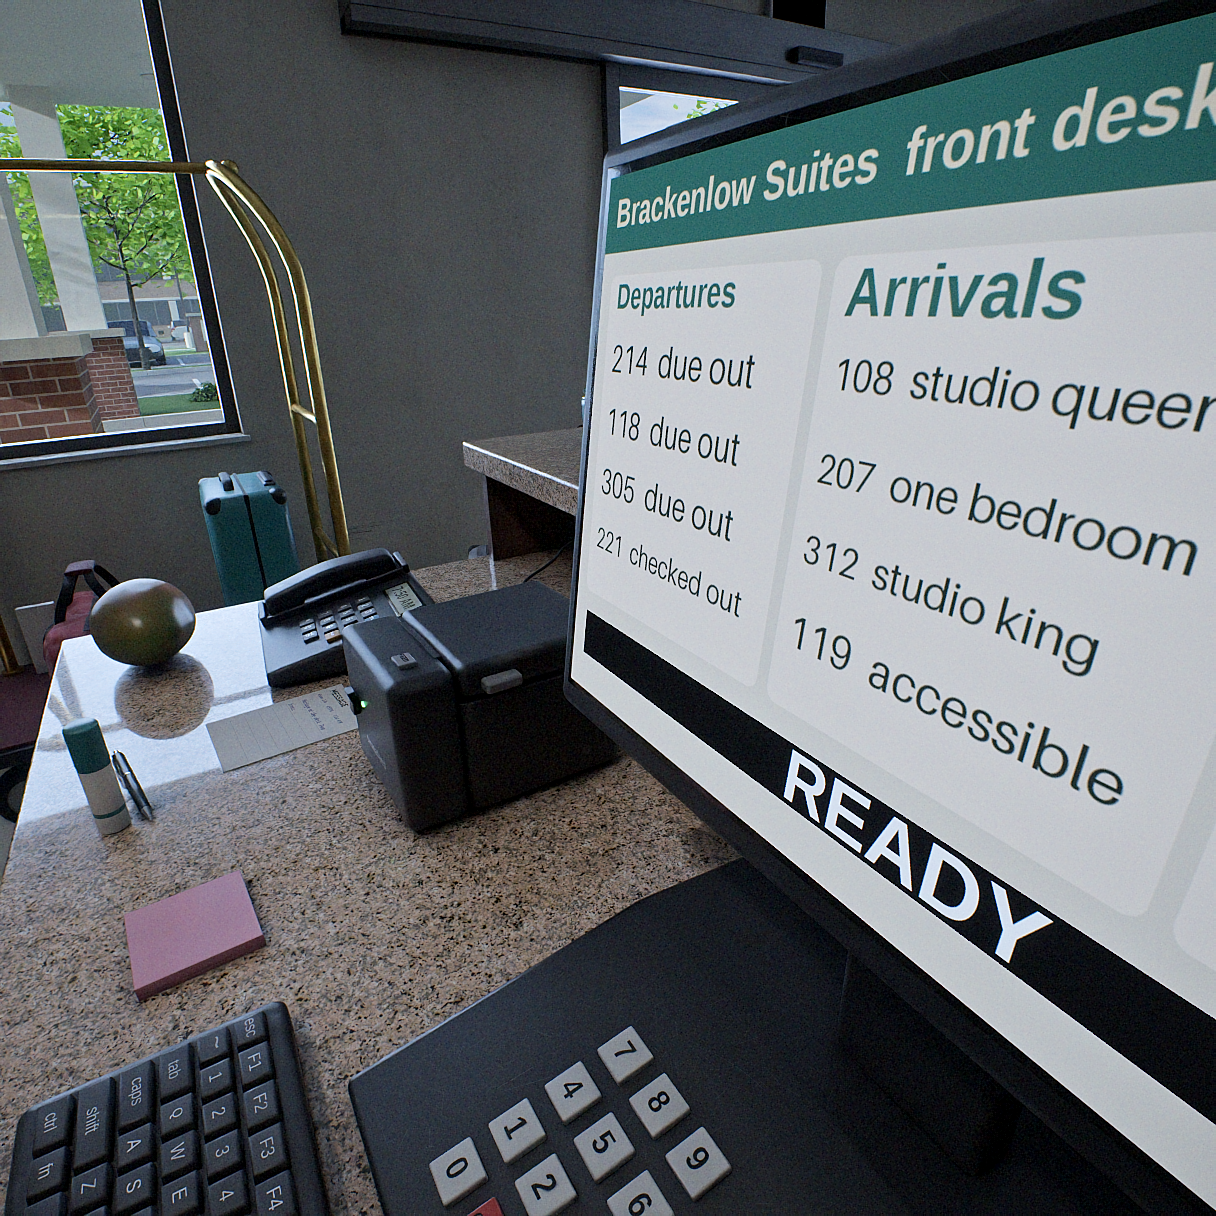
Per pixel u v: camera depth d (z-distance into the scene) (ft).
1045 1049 0.692
